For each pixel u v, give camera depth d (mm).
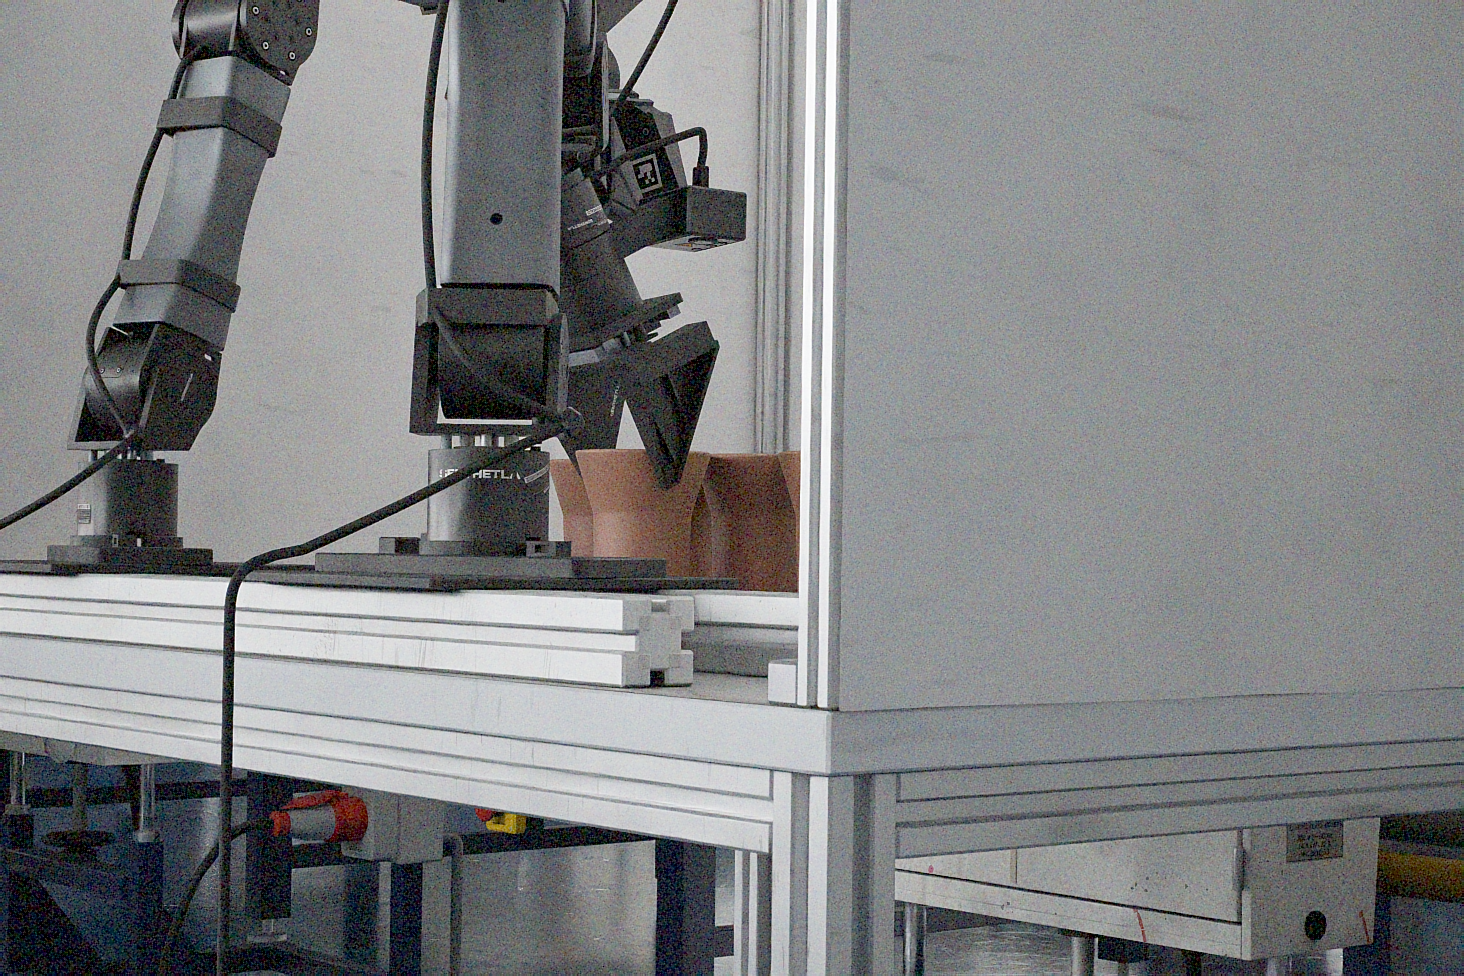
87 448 1700
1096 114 1099
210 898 6665
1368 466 1205
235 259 1734
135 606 1528
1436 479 1249
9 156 2061
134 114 2128
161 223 1744
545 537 1361
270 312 2200
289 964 4892
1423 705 1247
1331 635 1192
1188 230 1130
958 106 1054
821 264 1027
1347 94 1201
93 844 4419
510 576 1295
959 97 1054
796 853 1043
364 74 2263
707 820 1085
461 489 1339
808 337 1026
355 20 2257
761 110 2531
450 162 1382
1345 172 1200
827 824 1026
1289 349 1182
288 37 1764
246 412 2188
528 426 1350
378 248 2272
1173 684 1124
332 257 2241
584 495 1878
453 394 1362
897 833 1048
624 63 2443
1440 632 1252
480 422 2335
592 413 1729
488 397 1362
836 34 1017
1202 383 1137
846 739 1017
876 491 1020
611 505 1669
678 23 2480
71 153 2092
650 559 1328
